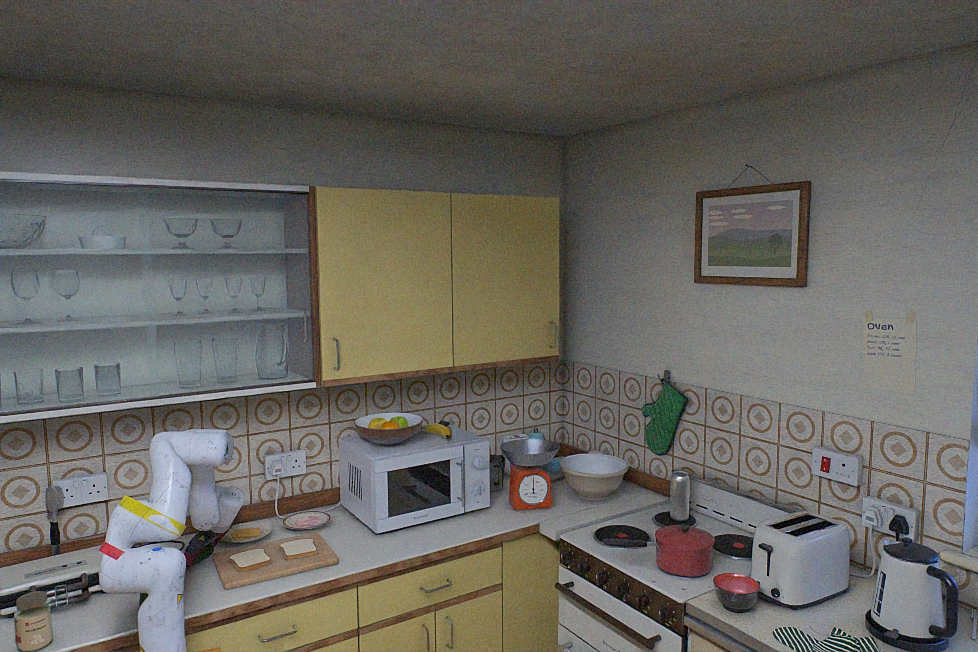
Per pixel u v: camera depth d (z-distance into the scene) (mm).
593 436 3088
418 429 2478
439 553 2253
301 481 2597
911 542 1708
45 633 1693
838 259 2088
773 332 2292
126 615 1847
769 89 2246
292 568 2073
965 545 1859
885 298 1978
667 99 2390
